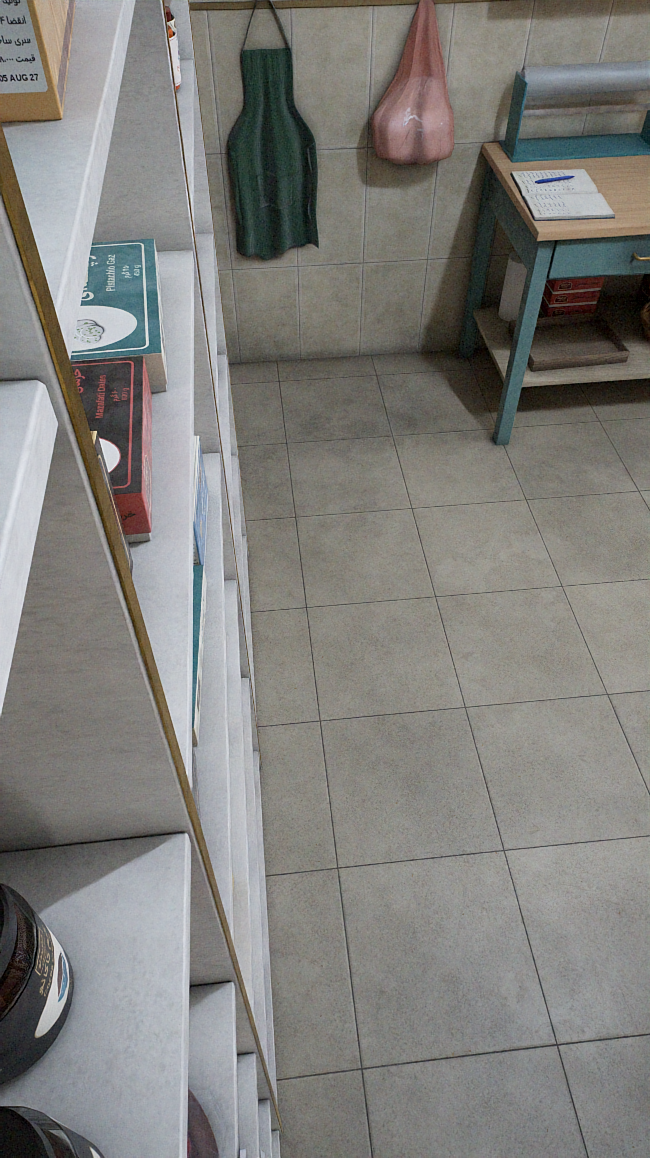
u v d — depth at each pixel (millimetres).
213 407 1150
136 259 859
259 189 2702
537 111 2495
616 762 2008
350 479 2743
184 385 779
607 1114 1514
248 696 1643
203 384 1118
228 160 2638
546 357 2840
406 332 3208
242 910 1041
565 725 2080
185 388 775
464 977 1670
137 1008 407
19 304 214
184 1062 393
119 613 314
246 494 2690
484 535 2557
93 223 329
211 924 596
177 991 412
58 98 364
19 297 212
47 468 225
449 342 3266
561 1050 1583
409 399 3061
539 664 2212
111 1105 380
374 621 2315
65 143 350
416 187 2782
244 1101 902
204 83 2477
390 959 1693
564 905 1770
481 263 2947
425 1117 1509
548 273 2383
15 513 194
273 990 1652
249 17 2364
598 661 2219
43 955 359
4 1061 358
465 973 1675
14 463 204
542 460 2812
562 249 2320
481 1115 1511
